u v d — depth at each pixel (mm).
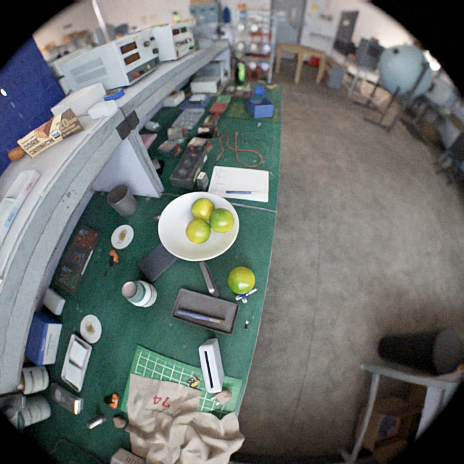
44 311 446
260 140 724
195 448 264
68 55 330
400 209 1458
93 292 478
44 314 426
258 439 773
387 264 1226
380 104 2739
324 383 910
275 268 1291
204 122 791
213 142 733
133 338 421
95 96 343
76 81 346
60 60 315
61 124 247
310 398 875
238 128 775
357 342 1002
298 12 2550
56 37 2053
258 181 619
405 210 1451
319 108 2346
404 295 1091
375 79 3365
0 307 139
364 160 1780
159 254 513
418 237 1304
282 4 2452
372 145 1933
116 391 353
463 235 1246
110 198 542
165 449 272
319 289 1201
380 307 1085
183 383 368
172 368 385
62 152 259
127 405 335
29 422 198
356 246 1320
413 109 2750
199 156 616
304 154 1806
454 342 447
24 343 174
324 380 920
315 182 1624
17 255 172
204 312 445
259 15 1436
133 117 359
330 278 1228
